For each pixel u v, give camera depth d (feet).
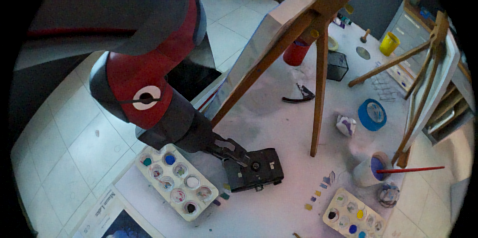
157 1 0.346
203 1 6.844
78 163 3.973
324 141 2.036
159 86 0.850
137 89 0.822
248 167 1.683
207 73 3.314
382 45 2.745
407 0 3.469
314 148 1.805
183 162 1.796
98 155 4.134
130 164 1.782
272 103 2.177
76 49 0.254
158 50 0.723
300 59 2.315
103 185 3.857
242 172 1.676
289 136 2.031
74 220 3.357
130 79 0.773
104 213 1.541
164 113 0.998
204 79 3.289
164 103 0.978
